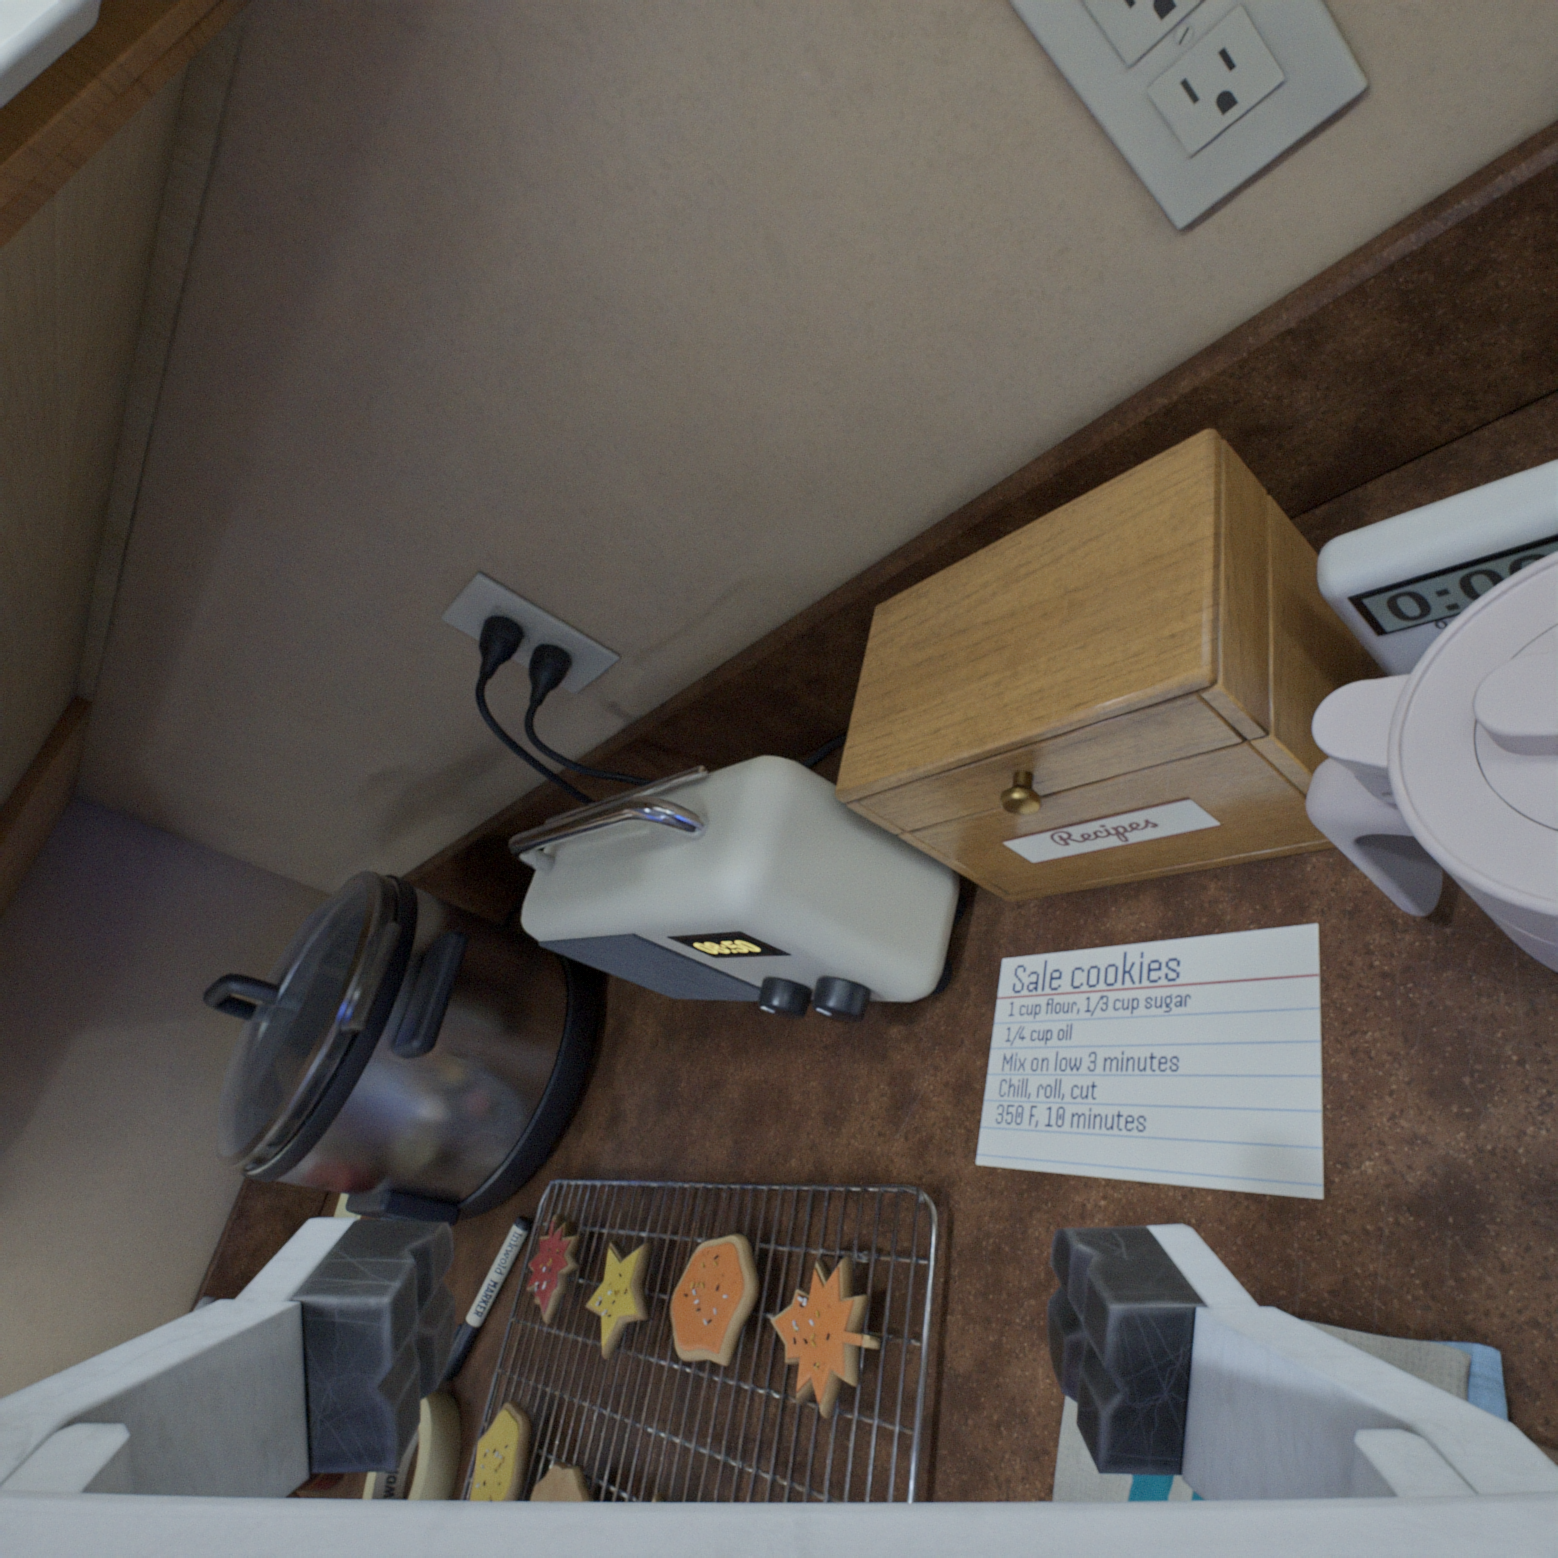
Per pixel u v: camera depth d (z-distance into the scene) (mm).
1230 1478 83
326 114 370
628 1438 502
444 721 798
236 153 391
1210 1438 85
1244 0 286
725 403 462
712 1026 644
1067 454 432
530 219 395
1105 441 419
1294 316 356
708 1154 585
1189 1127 352
